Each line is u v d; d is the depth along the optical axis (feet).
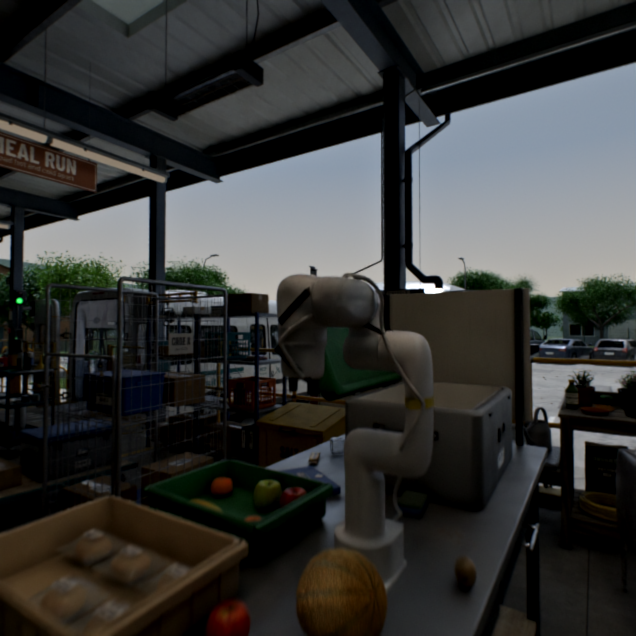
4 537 2.595
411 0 11.845
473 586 2.611
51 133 12.313
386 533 2.758
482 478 3.698
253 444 13.101
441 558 2.929
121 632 1.808
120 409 6.995
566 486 8.440
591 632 6.112
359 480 2.689
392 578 2.663
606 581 7.345
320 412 12.621
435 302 6.516
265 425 12.293
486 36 13.399
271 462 12.237
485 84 14.970
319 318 2.044
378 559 2.604
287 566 2.830
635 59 12.630
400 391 5.488
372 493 2.680
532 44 11.016
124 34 13.249
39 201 27.870
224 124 19.047
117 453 6.951
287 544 3.119
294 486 3.723
